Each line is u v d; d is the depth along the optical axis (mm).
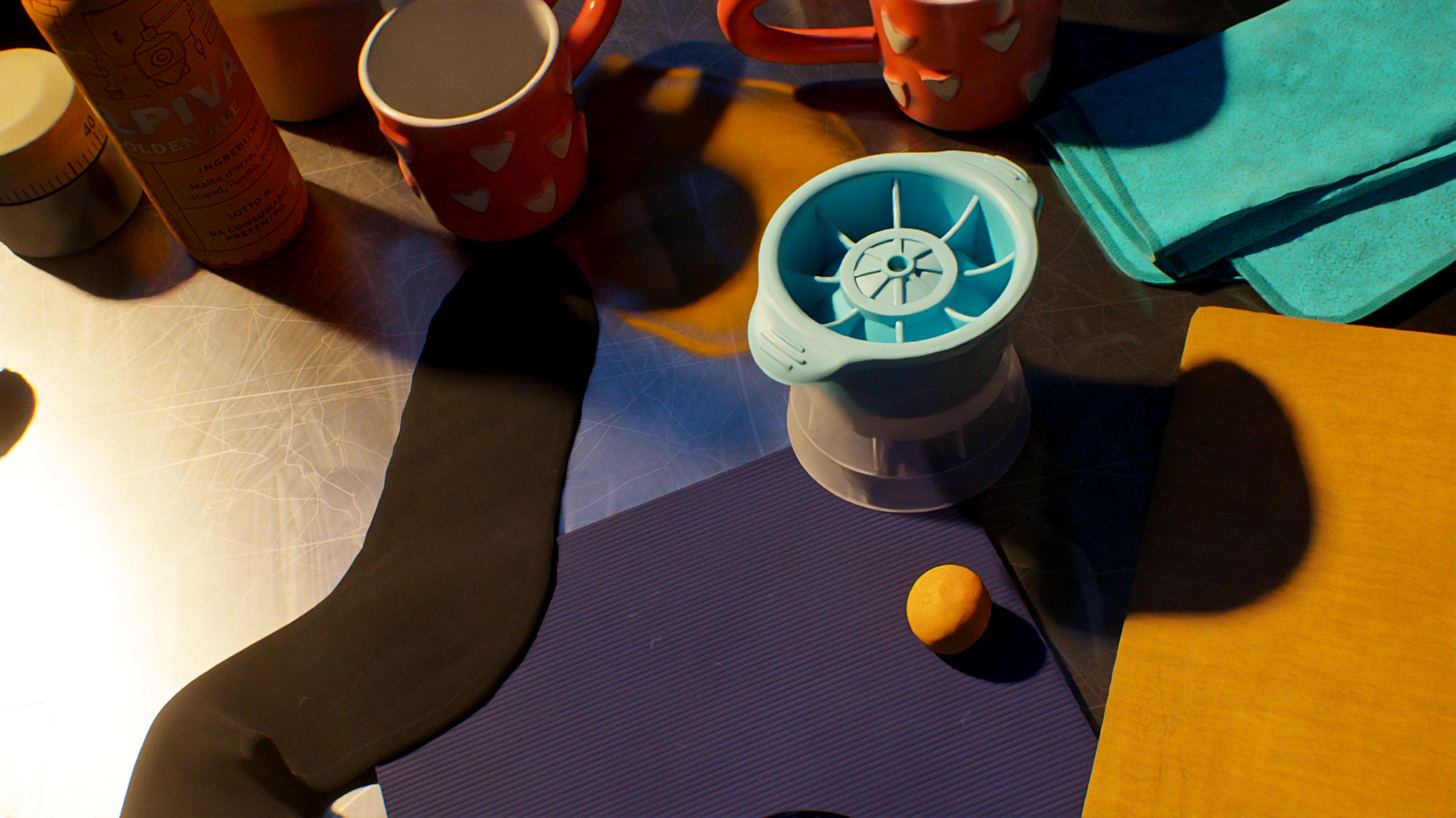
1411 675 525
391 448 632
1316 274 608
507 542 595
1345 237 613
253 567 612
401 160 654
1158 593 551
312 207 705
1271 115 636
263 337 670
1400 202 617
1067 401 601
